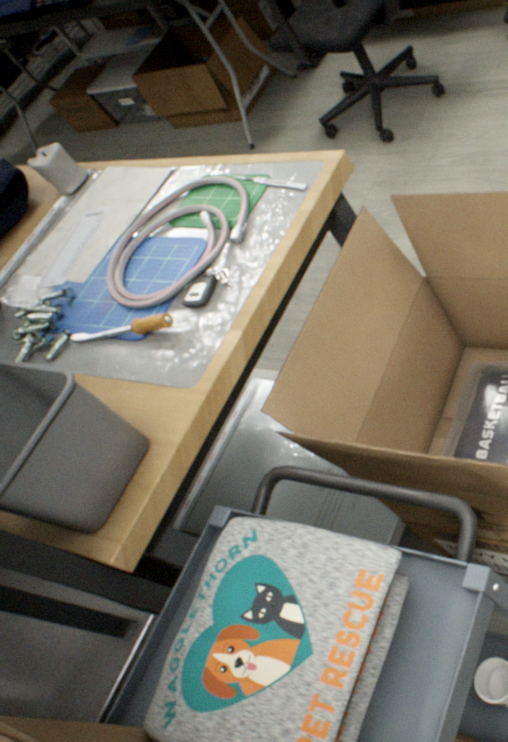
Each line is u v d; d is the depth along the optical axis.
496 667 1.268
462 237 1.183
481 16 2.963
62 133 3.617
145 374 0.925
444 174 2.437
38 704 0.811
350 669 0.641
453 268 1.262
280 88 3.158
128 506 0.804
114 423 0.786
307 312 2.256
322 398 1.071
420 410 1.352
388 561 0.693
